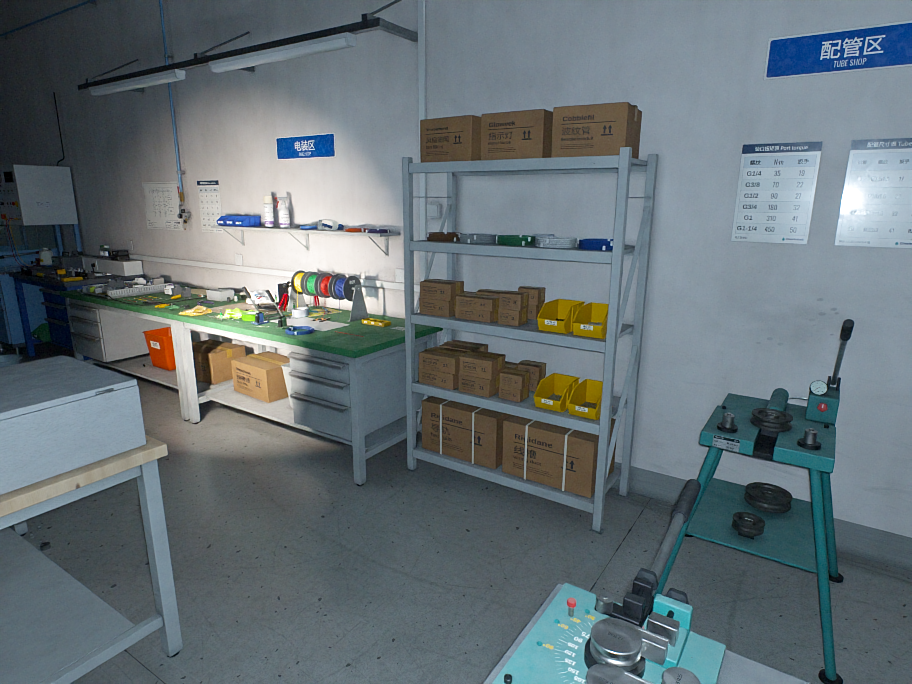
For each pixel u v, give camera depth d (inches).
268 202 162.93
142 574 95.66
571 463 110.66
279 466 134.65
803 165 94.09
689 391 112.02
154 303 166.49
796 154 94.31
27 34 230.05
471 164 107.79
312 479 128.50
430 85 130.54
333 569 97.31
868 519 99.29
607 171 110.09
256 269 177.80
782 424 78.49
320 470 132.78
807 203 94.85
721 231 103.05
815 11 89.17
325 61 146.34
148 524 72.96
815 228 95.01
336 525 110.44
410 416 129.62
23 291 219.54
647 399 117.09
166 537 74.76
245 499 119.79
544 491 113.61
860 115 88.71
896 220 88.80
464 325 116.24
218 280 191.27
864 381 95.52
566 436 110.03
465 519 112.76
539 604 89.13
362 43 138.73
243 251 180.70
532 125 102.65
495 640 81.79
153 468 71.90
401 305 148.76
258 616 86.22
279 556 100.75
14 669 67.38
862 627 84.48
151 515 72.57
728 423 78.40
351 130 146.18
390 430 138.07
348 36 117.48
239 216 170.36
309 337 127.33
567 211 118.46
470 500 119.90
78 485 63.71
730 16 95.58
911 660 78.38
